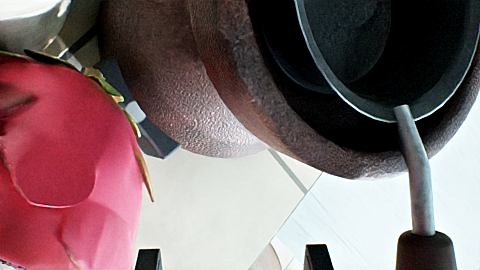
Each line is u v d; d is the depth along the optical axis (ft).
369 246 2.404
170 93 0.577
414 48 0.494
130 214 0.458
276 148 0.422
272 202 0.849
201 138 0.621
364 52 0.508
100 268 0.393
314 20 0.470
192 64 0.559
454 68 0.456
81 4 0.662
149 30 0.557
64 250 0.377
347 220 2.332
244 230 0.820
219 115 0.596
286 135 0.369
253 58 0.348
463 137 1.235
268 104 0.357
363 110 0.388
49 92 0.431
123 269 0.426
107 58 0.603
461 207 1.508
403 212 1.827
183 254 0.761
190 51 0.553
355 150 0.416
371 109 0.396
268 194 0.844
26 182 0.351
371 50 0.514
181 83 0.570
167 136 0.627
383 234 2.146
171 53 0.558
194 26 0.396
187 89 0.573
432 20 0.489
